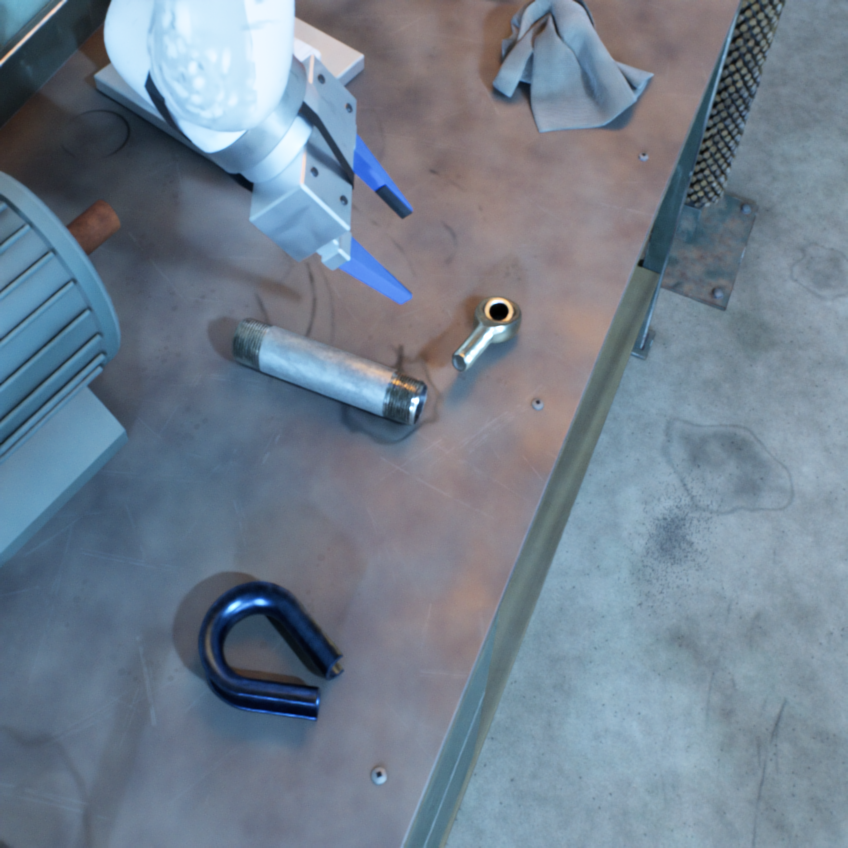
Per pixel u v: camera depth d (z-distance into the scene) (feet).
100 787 2.032
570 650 5.435
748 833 4.957
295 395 2.570
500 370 2.637
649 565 5.728
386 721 2.126
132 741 2.084
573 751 5.142
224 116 1.778
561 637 5.473
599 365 5.628
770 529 5.883
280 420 2.527
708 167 6.487
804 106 7.952
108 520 2.358
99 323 2.250
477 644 2.226
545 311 2.751
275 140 1.990
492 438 2.521
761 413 6.330
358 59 3.216
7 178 2.177
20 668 2.159
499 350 2.672
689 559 5.758
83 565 2.293
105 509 2.373
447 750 2.348
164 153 3.030
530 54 3.198
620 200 2.994
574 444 5.337
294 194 2.008
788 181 7.481
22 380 2.143
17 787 2.026
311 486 2.427
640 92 3.255
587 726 5.215
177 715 2.117
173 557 2.313
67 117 3.100
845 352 6.621
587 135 3.144
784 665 5.434
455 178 3.018
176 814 2.010
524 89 3.252
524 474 2.468
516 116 3.179
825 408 6.369
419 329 2.701
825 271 7.005
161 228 2.864
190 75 1.730
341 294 2.757
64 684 2.143
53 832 1.983
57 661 2.170
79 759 2.061
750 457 6.149
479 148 3.093
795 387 6.450
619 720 5.238
